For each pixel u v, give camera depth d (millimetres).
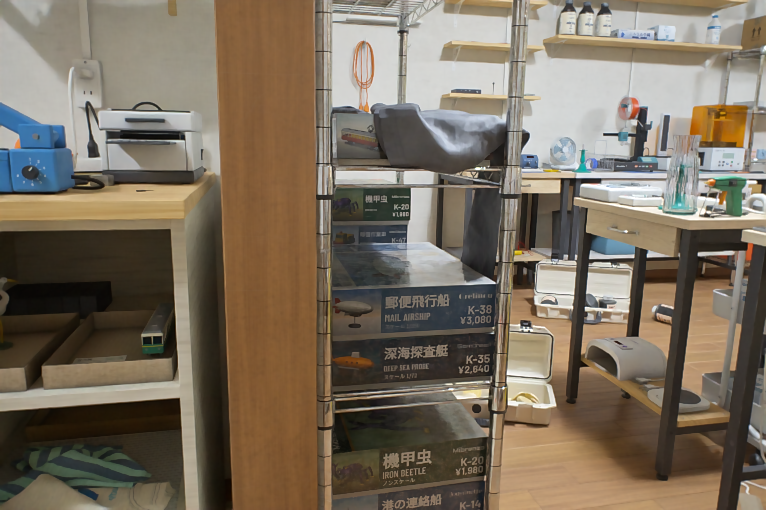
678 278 1490
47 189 748
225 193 721
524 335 2034
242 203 728
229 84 697
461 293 946
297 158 732
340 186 859
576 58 3549
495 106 3493
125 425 1176
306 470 818
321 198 832
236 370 767
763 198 1596
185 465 836
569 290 3163
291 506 823
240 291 748
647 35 3441
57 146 791
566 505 1466
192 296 839
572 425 1881
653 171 3456
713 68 3770
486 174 1034
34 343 971
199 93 1265
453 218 3572
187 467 837
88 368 809
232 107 703
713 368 2384
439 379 965
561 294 3150
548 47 3496
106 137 914
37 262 1230
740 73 3822
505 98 3343
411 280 963
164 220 765
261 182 728
